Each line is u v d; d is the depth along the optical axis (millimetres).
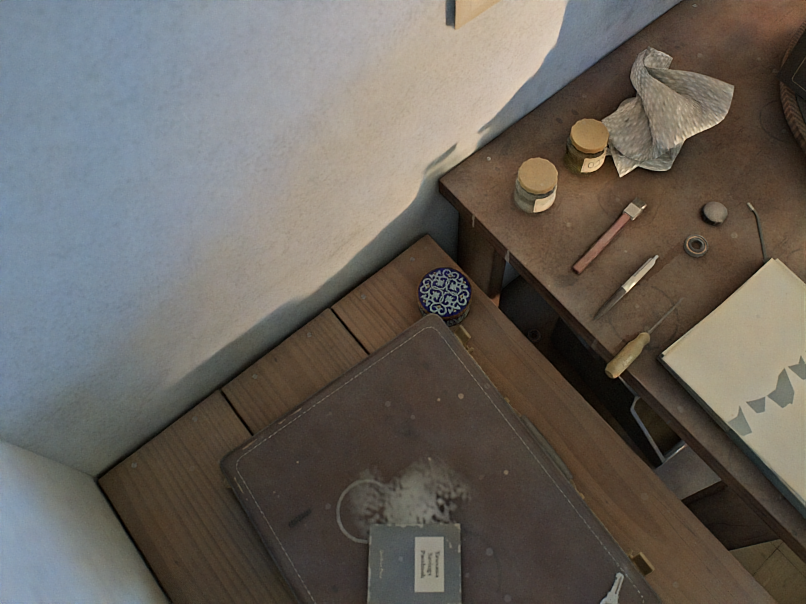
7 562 601
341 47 691
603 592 801
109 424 897
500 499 844
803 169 1040
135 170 621
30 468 786
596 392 1548
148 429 978
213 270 812
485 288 1291
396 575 804
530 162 969
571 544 822
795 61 1007
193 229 734
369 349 1029
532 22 907
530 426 962
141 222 673
